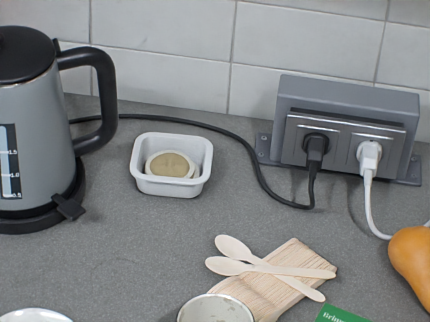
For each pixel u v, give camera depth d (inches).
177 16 54.19
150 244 49.47
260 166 54.28
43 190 48.79
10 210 48.85
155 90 57.69
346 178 53.94
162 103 58.22
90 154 54.24
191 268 48.43
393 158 51.86
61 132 48.36
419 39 52.76
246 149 55.27
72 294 46.71
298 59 54.83
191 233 50.21
